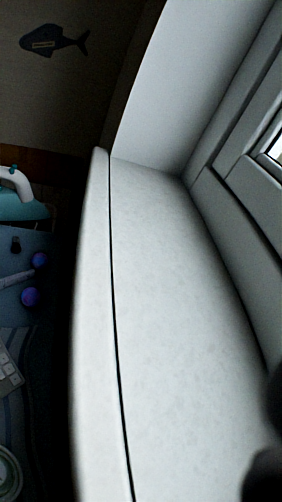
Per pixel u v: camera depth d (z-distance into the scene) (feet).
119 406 0.331
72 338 0.398
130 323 0.467
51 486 0.449
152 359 0.421
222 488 0.229
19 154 2.852
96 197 0.769
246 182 0.741
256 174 0.692
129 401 0.338
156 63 0.737
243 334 0.566
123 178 0.961
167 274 0.628
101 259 0.570
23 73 1.964
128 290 0.533
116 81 2.328
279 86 0.564
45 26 1.554
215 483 0.238
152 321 0.493
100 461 0.236
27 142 2.770
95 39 1.832
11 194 1.303
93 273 0.527
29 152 2.879
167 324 0.502
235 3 0.498
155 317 0.504
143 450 0.272
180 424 0.329
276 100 0.592
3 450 0.457
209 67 0.760
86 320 0.431
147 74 0.775
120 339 0.429
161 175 1.170
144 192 0.940
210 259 0.771
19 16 1.354
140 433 0.296
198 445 0.301
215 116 0.935
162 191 1.020
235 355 0.501
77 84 2.268
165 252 0.698
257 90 0.677
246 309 0.631
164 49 0.687
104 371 0.366
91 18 1.603
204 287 0.650
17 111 2.354
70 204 3.728
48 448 0.575
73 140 2.920
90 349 0.388
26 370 0.783
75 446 0.247
